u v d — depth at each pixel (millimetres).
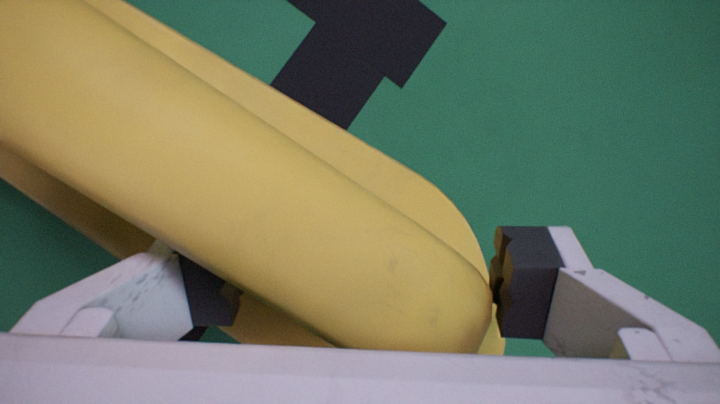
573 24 190
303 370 62
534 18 186
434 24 178
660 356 74
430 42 178
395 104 176
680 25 199
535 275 96
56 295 85
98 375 60
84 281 89
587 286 89
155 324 98
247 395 58
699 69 201
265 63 167
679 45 199
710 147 201
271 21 167
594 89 191
